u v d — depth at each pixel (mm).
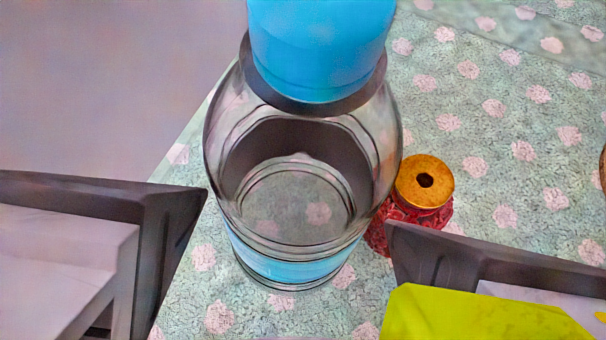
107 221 63
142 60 275
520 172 235
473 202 226
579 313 62
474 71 267
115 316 60
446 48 276
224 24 290
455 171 235
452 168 236
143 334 76
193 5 298
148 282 73
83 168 239
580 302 66
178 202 86
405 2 295
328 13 62
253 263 144
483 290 66
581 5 294
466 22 286
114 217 63
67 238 55
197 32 286
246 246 128
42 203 62
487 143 243
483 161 238
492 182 232
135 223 64
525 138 245
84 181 71
